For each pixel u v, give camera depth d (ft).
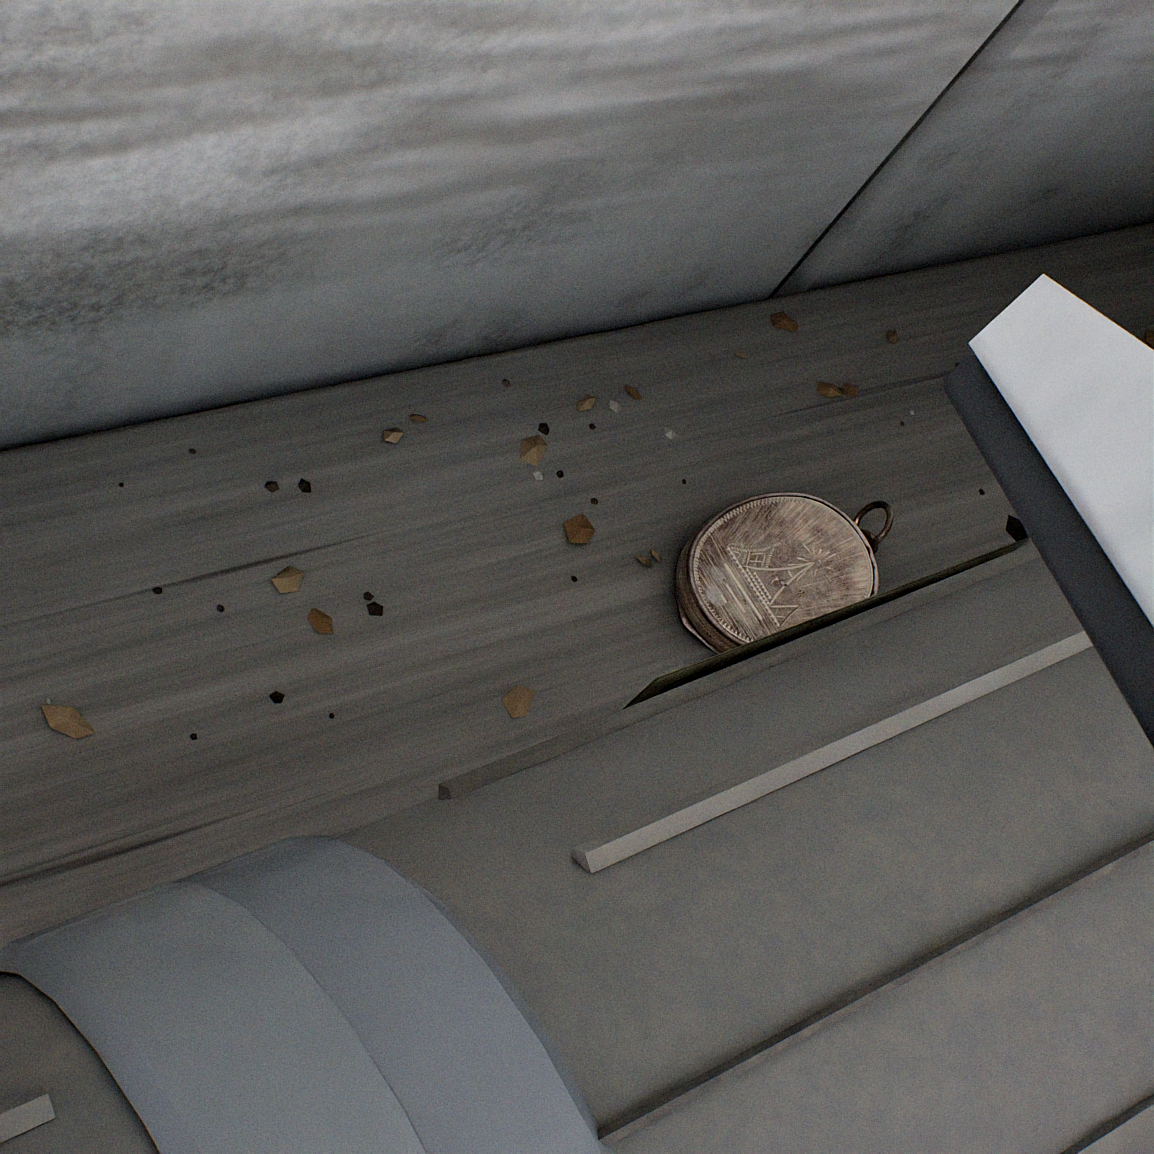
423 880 0.532
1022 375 0.225
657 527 1.037
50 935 0.520
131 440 0.926
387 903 0.511
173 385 0.932
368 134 0.803
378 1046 0.469
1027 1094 0.547
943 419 1.172
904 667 0.643
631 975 0.509
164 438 0.934
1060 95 1.098
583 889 0.530
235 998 0.475
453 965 0.493
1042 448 0.207
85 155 0.727
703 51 0.866
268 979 0.481
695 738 0.603
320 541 0.943
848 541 1.064
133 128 0.725
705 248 1.070
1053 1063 0.554
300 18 0.709
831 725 0.606
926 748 0.599
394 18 0.736
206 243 0.825
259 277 0.873
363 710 0.908
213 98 0.730
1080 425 0.203
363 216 0.865
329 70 0.748
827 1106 0.511
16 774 0.823
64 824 0.821
